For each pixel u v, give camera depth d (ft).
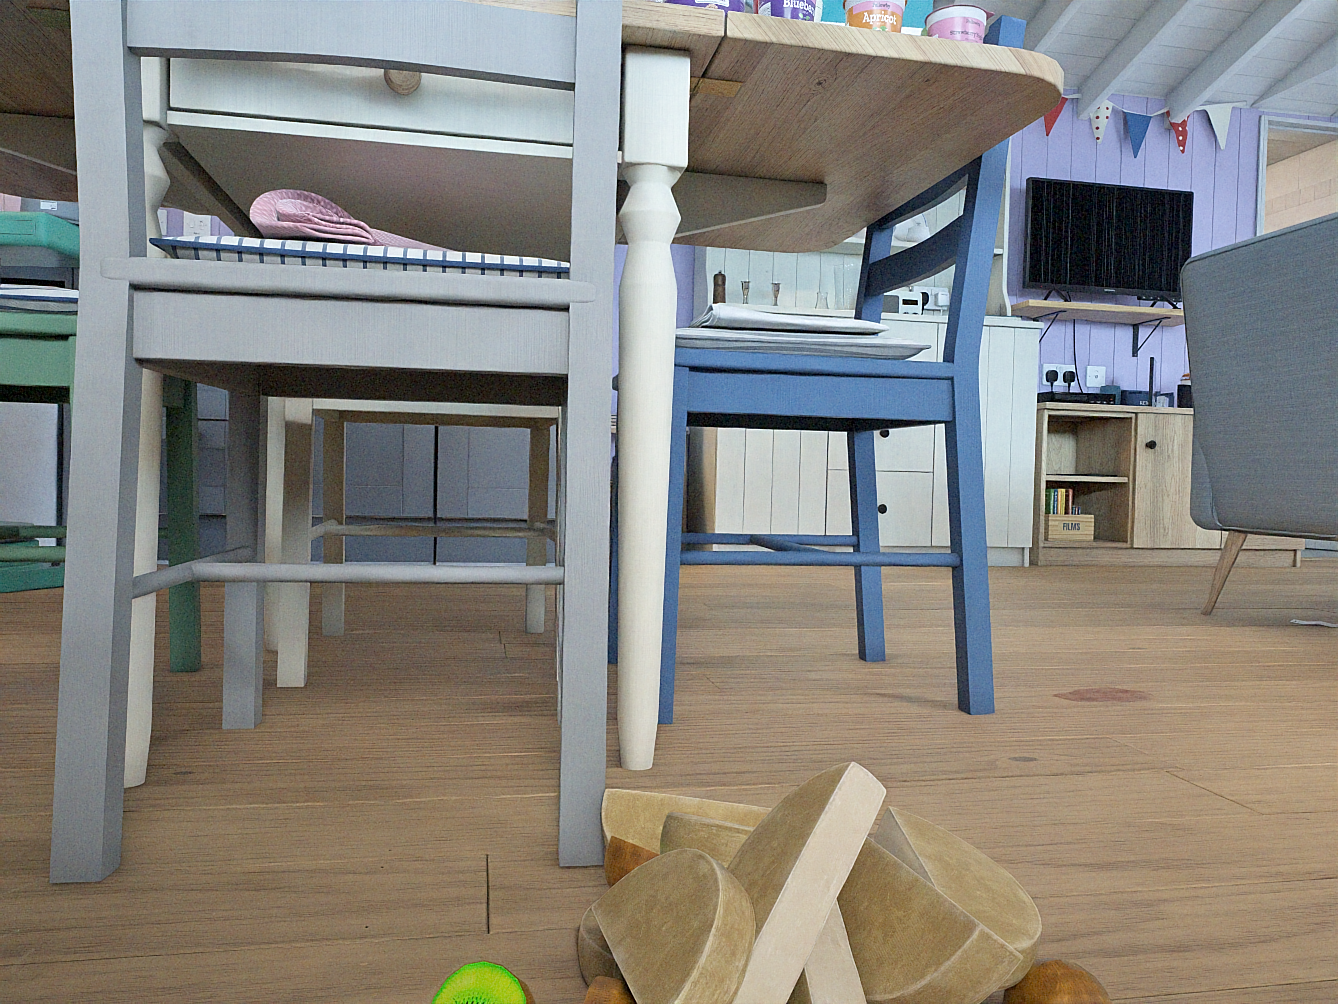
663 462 3.274
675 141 3.211
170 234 11.101
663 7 3.065
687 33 3.092
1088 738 3.863
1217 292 7.271
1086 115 13.168
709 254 11.611
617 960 1.603
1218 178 13.685
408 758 3.373
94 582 2.352
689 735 3.763
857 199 4.846
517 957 2.017
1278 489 6.955
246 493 3.659
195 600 4.686
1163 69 12.914
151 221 2.975
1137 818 2.953
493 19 2.462
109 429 2.377
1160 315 12.753
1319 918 2.296
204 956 1.988
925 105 3.615
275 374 3.675
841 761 3.466
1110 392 13.089
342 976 1.925
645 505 3.250
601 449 2.547
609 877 2.018
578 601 2.515
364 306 2.515
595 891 2.343
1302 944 2.162
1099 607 8.003
